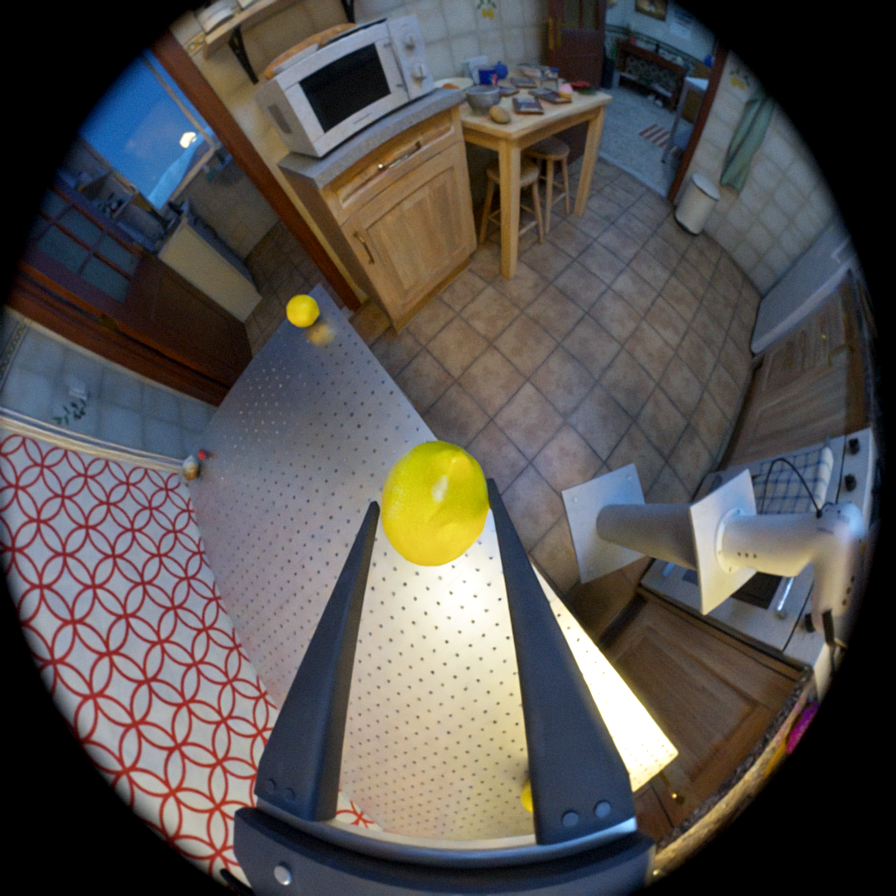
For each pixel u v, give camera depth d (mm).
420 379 1284
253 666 379
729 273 997
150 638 221
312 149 485
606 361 1107
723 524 325
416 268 1041
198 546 448
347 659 80
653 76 1236
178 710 182
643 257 1160
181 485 490
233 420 502
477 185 1344
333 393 449
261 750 251
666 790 159
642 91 1593
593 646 285
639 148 1354
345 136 494
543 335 1198
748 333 911
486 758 271
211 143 1038
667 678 420
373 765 296
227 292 1482
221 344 1279
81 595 129
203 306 1238
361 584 106
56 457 158
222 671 312
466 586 342
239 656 369
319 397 454
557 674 57
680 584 611
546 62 747
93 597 151
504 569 92
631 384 1060
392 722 314
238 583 421
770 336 688
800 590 167
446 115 575
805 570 175
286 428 459
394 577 365
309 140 447
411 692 321
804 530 127
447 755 284
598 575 930
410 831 240
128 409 578
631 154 1351
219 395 1107
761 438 586
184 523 443
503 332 1243
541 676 58
